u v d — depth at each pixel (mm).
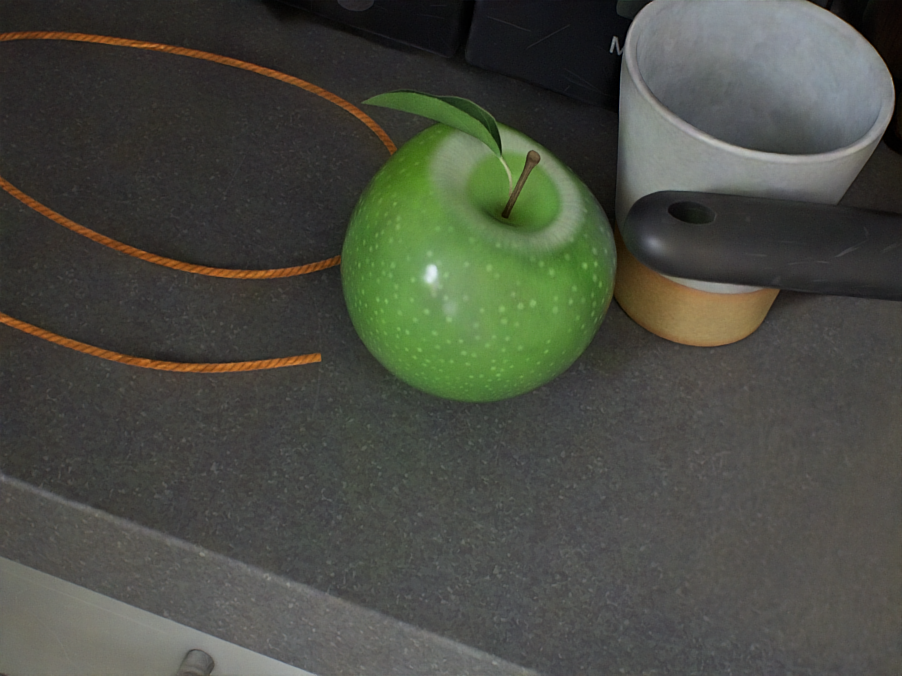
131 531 552
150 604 573
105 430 572
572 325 562
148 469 565
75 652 679
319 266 627
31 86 668
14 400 574
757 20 614
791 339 640
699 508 586
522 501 577
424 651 545
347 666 562
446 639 541
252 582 550
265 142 666
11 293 603
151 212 635
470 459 585
